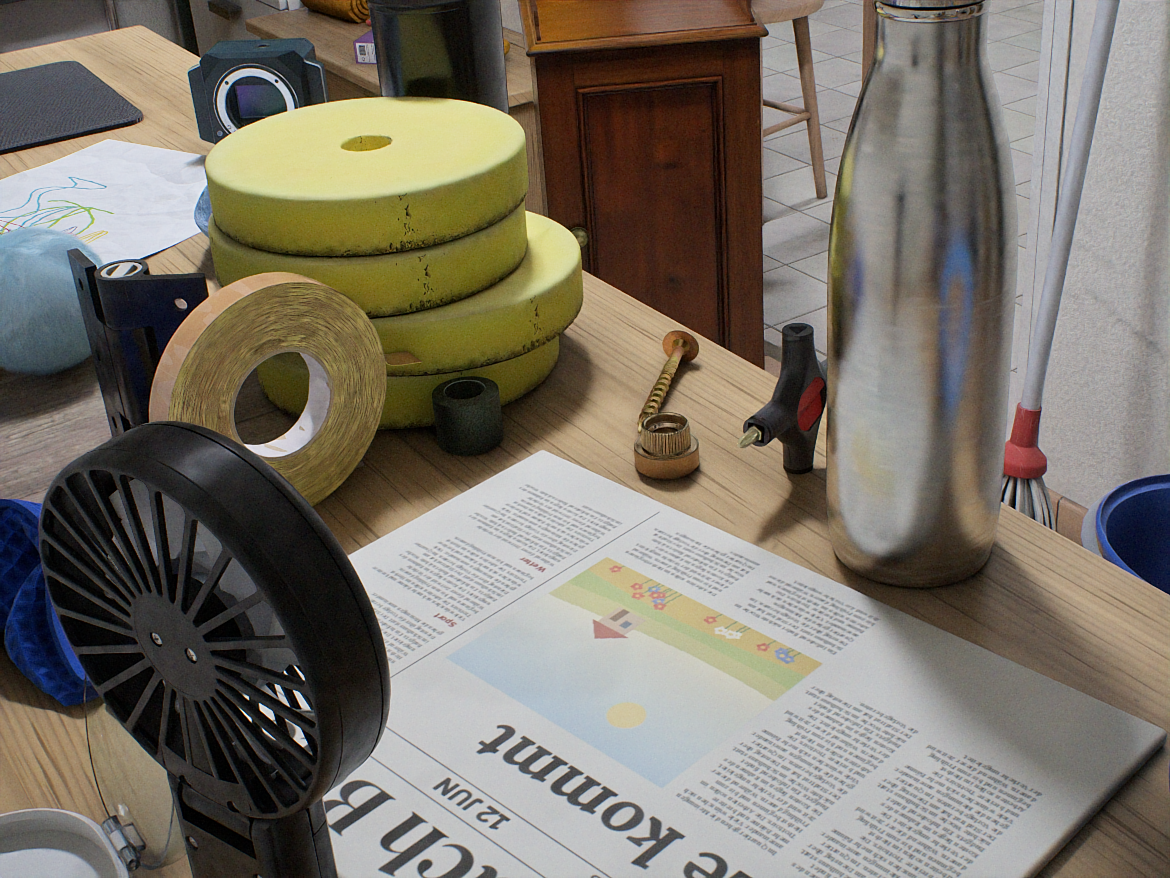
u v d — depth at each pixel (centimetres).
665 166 227.3
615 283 235.5
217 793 38.1
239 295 66.9
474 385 76.9
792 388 69.7
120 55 143.8
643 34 217.0
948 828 51.6
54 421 81.5
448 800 54.3
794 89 413.7
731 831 52.1
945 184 55.8
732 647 60.7
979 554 64.0
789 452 72.0
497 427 76.1
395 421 77.9
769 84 418.8
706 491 71.8
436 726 57.8
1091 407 213.5
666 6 228.6
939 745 55.1
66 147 121.5
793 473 72.5
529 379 80.6
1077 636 60.8
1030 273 214.3
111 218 106.9
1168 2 182.7
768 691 58.2
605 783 54.5
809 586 63.8
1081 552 65.7
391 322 75.2
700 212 231.1
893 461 61.1
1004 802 52.4
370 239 73.9
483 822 53.2
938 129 55.3
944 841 51.1
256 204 74.3
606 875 50.7
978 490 62.1
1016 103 392.2
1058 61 198.4
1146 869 50.2
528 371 80.3
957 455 60.8
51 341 83.0
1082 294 208.3
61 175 115.3
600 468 74.2
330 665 33.6
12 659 62.2
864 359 59.8
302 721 34.3
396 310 75.3
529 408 79.8
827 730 56.1
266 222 74.5
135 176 114.4
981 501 62.5
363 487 74.1
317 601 33.5
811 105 334.9
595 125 223.5
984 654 59.3
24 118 127.5
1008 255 58.1
